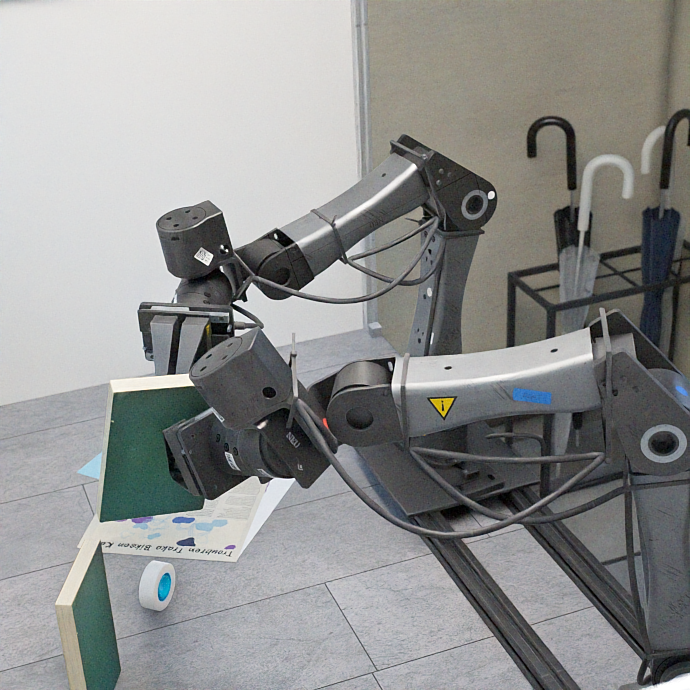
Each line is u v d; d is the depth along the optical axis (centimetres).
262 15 188.5
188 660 146.4
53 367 200.1
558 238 292.7
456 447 169.7
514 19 284.3
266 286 147.0
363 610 152.8
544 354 107.8
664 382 108.6
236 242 202.4
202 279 144.1
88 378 203.1
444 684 141.2
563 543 157.7
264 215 202.2
